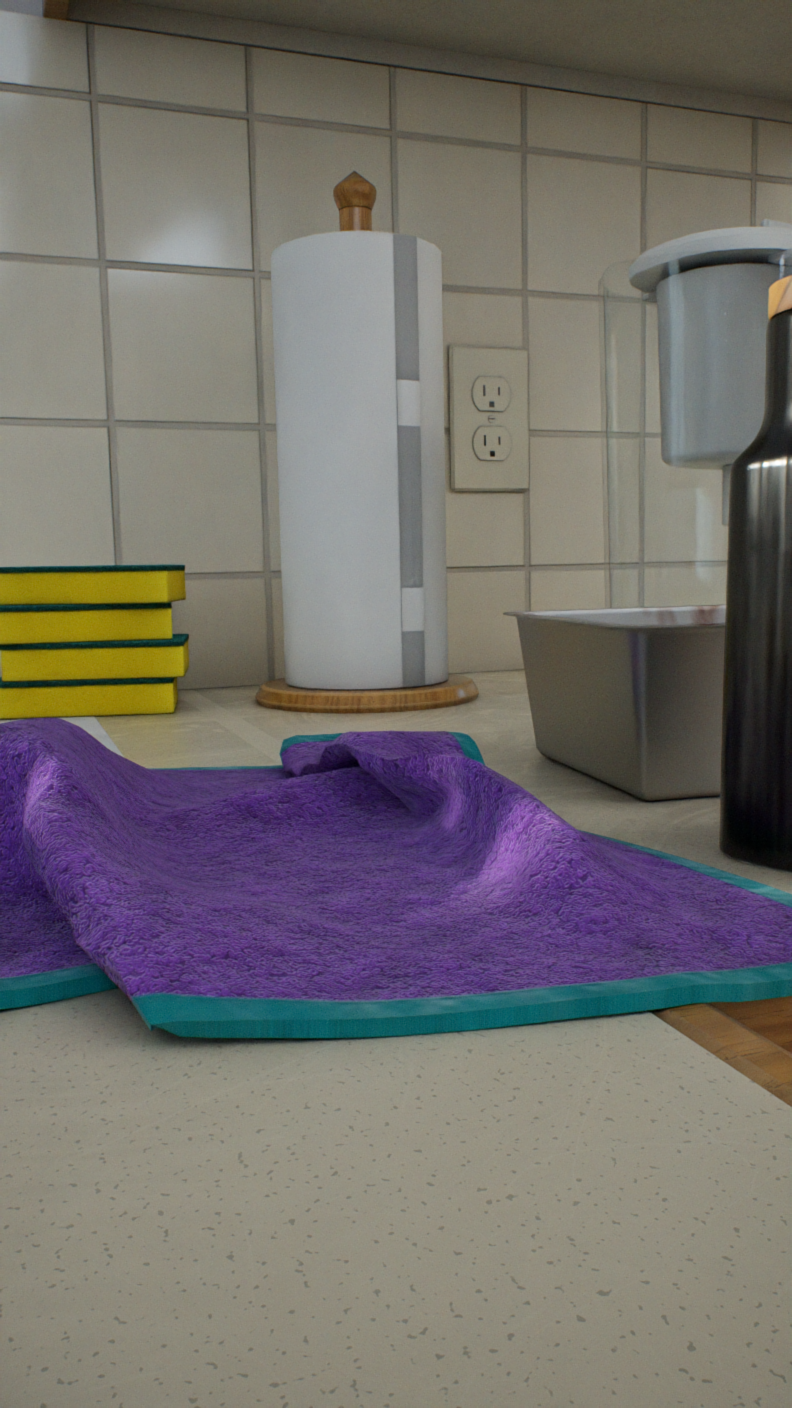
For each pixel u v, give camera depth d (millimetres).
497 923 269
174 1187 165
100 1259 148
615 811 403
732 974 236
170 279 797
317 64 817
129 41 770
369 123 835
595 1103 188
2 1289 142
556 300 905
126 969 223
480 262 878
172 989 218
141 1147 177
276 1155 173
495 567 912
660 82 913
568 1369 126
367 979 231
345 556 690
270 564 846
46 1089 197
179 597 722
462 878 305
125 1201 162
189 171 794
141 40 773
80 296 777
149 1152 175
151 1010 213
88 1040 217
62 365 778
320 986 226
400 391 682
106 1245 151
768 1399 121
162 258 794
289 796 378
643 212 923
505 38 830
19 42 746
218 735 605
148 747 570
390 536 690
